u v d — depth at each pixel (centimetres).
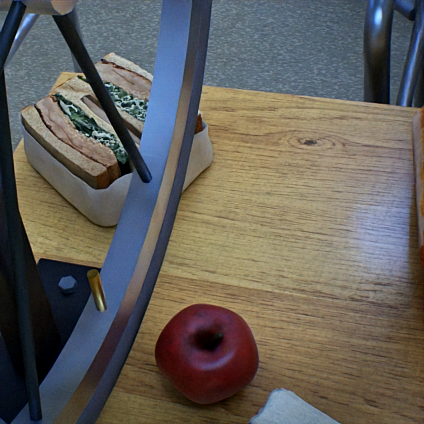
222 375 65.3
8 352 71.3
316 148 85.9
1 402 71.3
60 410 59.3
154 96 73.5
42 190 88.2
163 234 71.7
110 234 83.0
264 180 84.3
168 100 73.0
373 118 87.3
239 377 65.7
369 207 80.0
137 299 68.7
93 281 64.3
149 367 72.7
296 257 77.7
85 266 79.4
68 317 75.9
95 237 83.1
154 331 75.0
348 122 87.5
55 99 87.8
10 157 53.1
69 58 236.1
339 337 71.6
